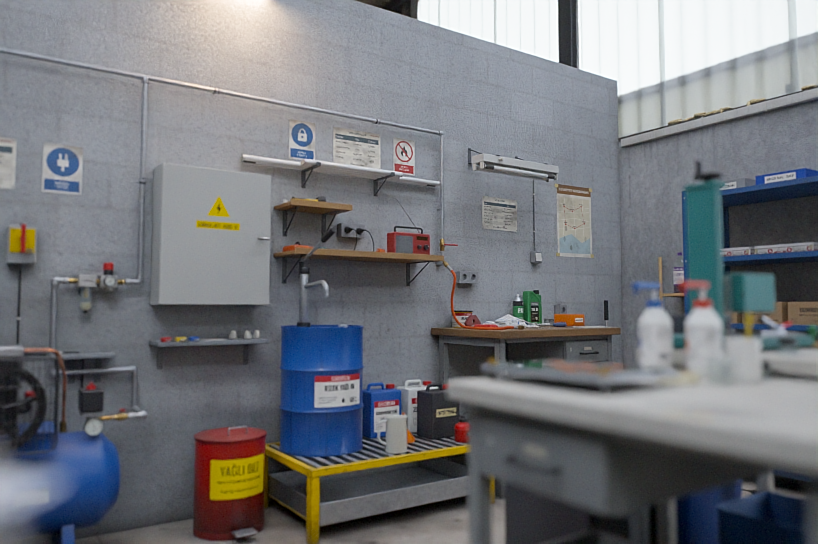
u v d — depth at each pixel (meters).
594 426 1.151
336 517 2.707
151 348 2.894
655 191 4.558
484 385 1.428
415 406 3.440
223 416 3.060
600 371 1.272
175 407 2.939
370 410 3.287
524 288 4.212
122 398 2.816
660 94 4.612
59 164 2.723
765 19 4.000
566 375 1.325
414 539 2.694
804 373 1.534
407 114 3.755
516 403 1.315
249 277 2.991
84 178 2.776
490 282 4.049
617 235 4.774
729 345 1.482
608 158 4.761
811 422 0.976
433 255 3.479
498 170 3.810
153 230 2.892
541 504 1.920
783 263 3.810
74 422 2.707
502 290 4.102
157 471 2.881
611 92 4.821
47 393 2.657
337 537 2.716
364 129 3.585
